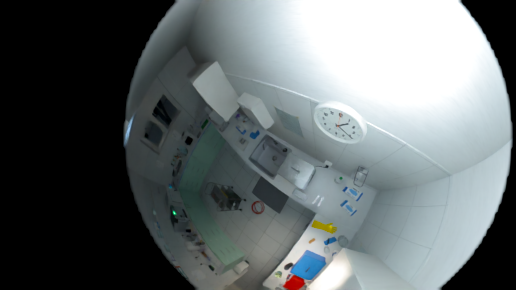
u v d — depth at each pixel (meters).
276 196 2.045
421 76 0.186
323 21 0.205
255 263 1.171
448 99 0.161
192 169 1.596
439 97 0.182
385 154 0.557
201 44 0.482
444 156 0.290
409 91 0.244
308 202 1.248
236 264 0.900
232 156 2.449
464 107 0.123
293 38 0.290
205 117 1.990
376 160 0.664
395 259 0.295
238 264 0.892
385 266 0.289
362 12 0.143
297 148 1.526
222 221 1.607
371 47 0.214
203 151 1.918
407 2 0.060
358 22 0.172
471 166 0.163
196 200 1.502
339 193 1.291
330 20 0.196
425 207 0.398
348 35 0.216
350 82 0.348
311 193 1.301
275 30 0.277
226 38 0.366
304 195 1.279
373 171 0.831
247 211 1.842
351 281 0.194
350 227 1.072
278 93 0.628
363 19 0.158
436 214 0.276
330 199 1.260
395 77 0.242
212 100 0.794
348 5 0.140
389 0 0.081
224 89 0.877
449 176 0.316
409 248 0.280
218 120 1.724
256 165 1.464
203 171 1.995
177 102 1.085
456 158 0.236
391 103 0.318
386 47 0.191
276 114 0.920
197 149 1.720
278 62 0.420
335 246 0.953
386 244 0.488
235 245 1.341
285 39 0.303
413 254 0.216
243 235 1.534
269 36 0.308
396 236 0.466
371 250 0.570
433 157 0.345
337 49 0.269
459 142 0.193
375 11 0.125
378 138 0.490
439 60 0.116
